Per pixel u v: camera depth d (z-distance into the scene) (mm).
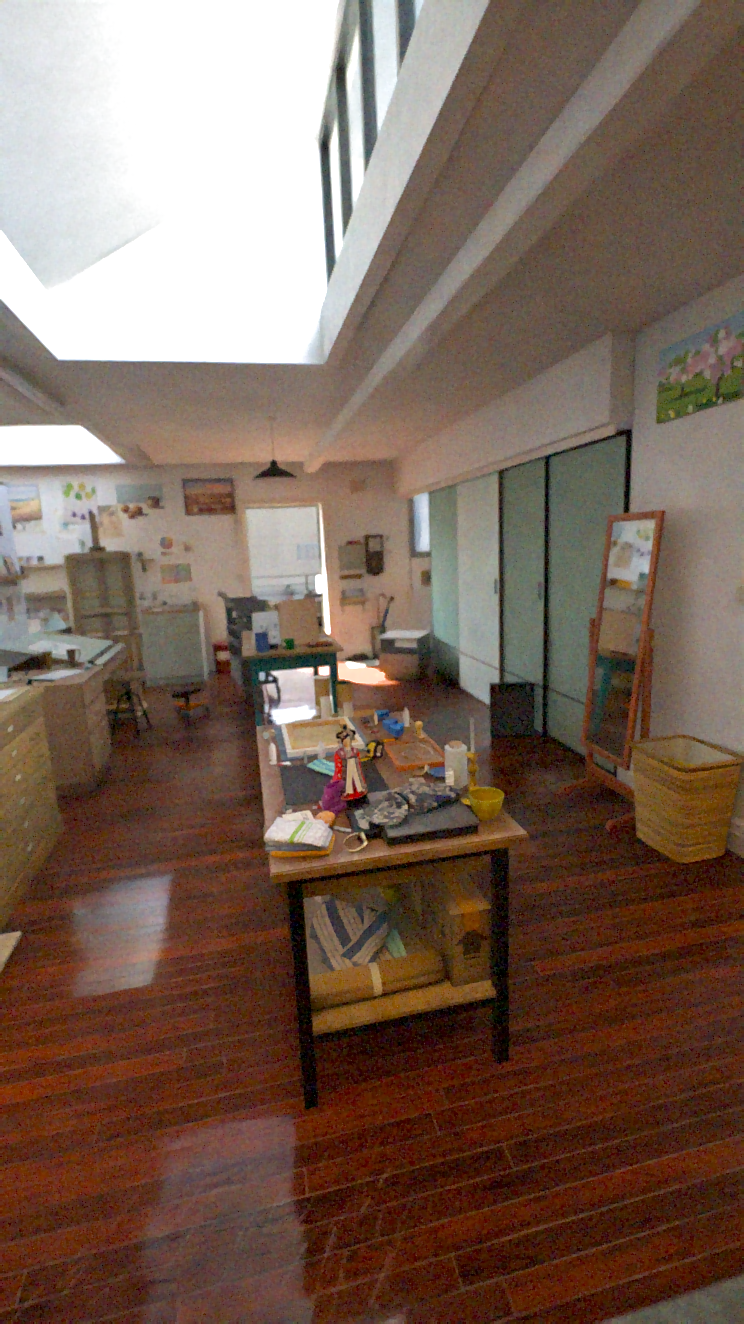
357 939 2007
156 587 7682
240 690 6780
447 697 6059
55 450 6885
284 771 2164
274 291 3471
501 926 1716
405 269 2436
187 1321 1234
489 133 1642
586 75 1451
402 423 5567
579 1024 1936
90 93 2257
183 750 4807
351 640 8357
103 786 4131
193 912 2635
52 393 4015
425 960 1784
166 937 2473
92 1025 2026
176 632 7139
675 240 2297
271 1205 1445
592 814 3383
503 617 5221
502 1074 1769
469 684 6085
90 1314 1252
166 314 3364
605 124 1434
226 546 7775
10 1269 1339
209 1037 1953
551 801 3573
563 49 1370
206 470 7558
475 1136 1588
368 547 8063
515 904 2586
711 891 2614
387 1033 1936
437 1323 1212
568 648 4267
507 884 1695
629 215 2101
